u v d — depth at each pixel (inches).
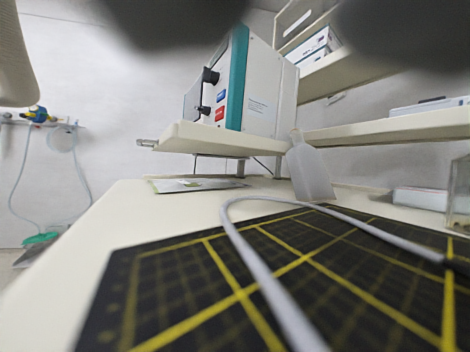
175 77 47.36
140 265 2.95
